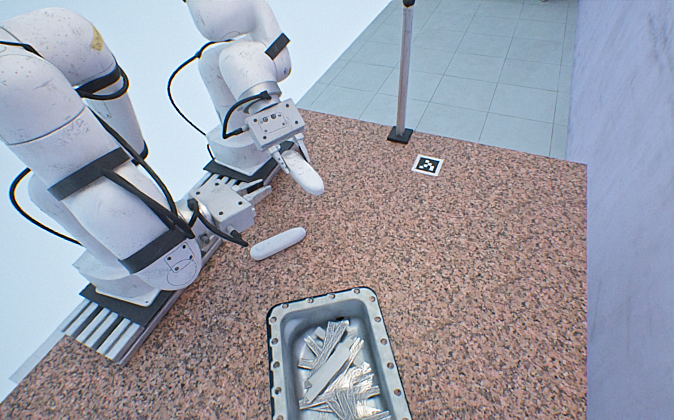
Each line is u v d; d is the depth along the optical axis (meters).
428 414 0.556
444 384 0.583
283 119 0.612
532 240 0.755
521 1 3.561
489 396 0.566
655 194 0.907
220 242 0.805
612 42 1.753
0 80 0.293
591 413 0.897
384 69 2.858
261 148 0.613
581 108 1.986
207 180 0.906
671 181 0.851
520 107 2.384
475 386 0.577
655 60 1.161
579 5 3.271
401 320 0.660
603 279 1.059
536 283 0.689
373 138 1.024
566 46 2.888
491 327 0.639
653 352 0.727
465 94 2.536
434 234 0.784
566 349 0.605
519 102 2.423
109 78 0.446
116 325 0.667
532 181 0.867
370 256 0.758
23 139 0.319
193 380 0.616
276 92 0.606
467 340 0.627
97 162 0.346
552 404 0.553
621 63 1.509
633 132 1.164
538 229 0.772
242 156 0.868
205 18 0.556
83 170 0.344
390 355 0.541
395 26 3.388
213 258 0.785
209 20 0.557
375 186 0.895
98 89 0.445
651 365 0.721
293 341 0.630
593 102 1.770
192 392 0.603
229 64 0.579
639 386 0.739
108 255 0.606
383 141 1.012
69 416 0.593
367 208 0.849
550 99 2.419
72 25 0.393
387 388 0.516
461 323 0.648
